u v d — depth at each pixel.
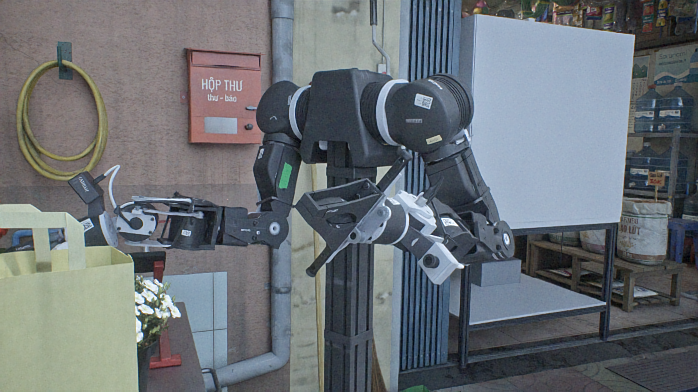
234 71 1.840
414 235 0.643
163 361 0.896
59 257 0.586
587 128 2.799
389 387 2.334
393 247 2.268
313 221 0.512
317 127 0.882
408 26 2.214
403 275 2.573
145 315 0.741
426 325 2.616
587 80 2.763
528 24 2.572
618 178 2.931
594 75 2.779
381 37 2.144
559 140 2.730
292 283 2.119
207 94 1.816
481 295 3.107
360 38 2.112
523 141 2.636
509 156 2.611
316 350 2.188
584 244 4.068
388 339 2.306
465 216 0.777
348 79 0.832
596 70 2.781
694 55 5.117
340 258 0.904
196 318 1.980
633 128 5.763
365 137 0.825
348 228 0.564
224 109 1.842
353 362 0.913
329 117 0.863
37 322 0.490
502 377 2.562
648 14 4.942
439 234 0.701
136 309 0.716
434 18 2.450
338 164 0.891
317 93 0.877
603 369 2.679
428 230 0.648
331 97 0.858
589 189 2.852
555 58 2.662
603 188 2.893
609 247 2.990
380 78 0.876
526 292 3.187
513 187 2.642
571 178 2.791
